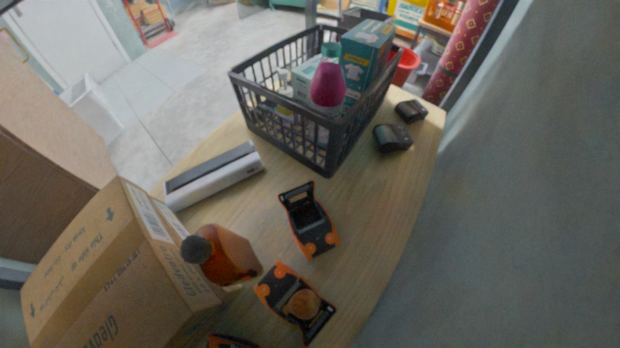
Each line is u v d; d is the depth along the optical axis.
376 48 0.309
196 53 1.339
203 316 0.181
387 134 0.462
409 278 0.315
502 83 0.303
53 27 0.661
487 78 0.399
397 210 0.394
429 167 0.456
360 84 0.391
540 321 0.060
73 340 0.094
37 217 0.229
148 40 1.794
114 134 0.807
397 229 0.370
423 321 0.192
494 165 0.242
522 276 0.101
